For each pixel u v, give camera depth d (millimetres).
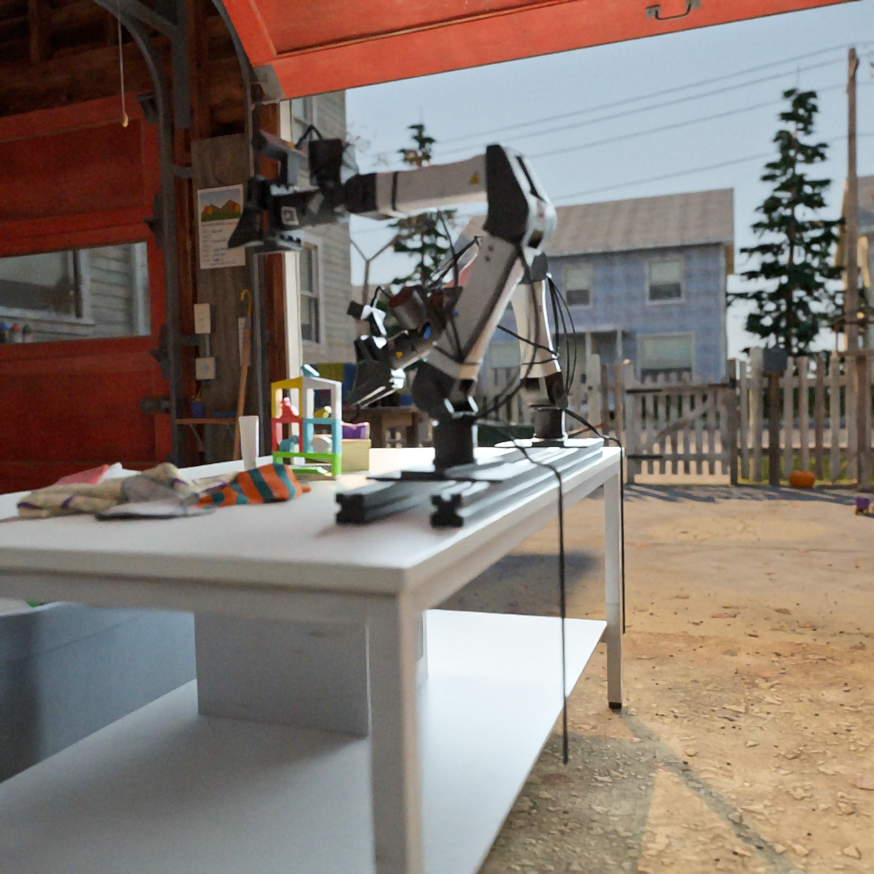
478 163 1094
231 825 1224
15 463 3713
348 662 1538
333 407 1534
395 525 982
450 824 1210
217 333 3329
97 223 3467
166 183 3254
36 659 1709
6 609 1866
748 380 7430
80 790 1349
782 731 2056
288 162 1275
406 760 771
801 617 3068
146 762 1448
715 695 2305
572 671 1860
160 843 1180
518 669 1884
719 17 2571
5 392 3720
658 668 2541
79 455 3594
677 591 3517
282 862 1122
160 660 2076
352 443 1723
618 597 2205
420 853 804
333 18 2853
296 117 10733
